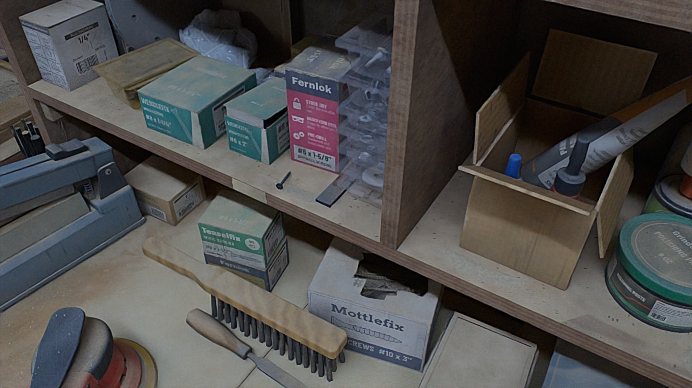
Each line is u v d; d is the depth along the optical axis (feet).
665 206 1.733
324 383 2.289
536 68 2.162
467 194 1.995
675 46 1.858
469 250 1.777
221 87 2.209
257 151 2.102
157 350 2.400
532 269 1.679
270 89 2.188
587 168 1.677
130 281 2.690
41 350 1.947
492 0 1.712
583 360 1.955
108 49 2.605
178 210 2.961
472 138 2.117
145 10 2.548
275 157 2.130
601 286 1.677
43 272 2.632
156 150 2.246
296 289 2.660
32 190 2.470
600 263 1.748
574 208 1.253
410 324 2.144
